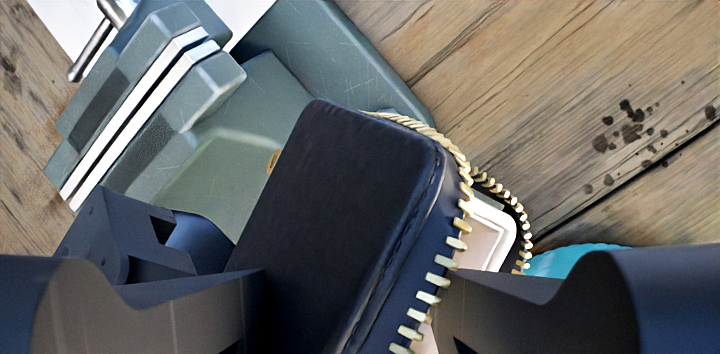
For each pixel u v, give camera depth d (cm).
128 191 37.0
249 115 37.5
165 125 33.9
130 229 18.5
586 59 36.7
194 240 47.6
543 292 7.8
